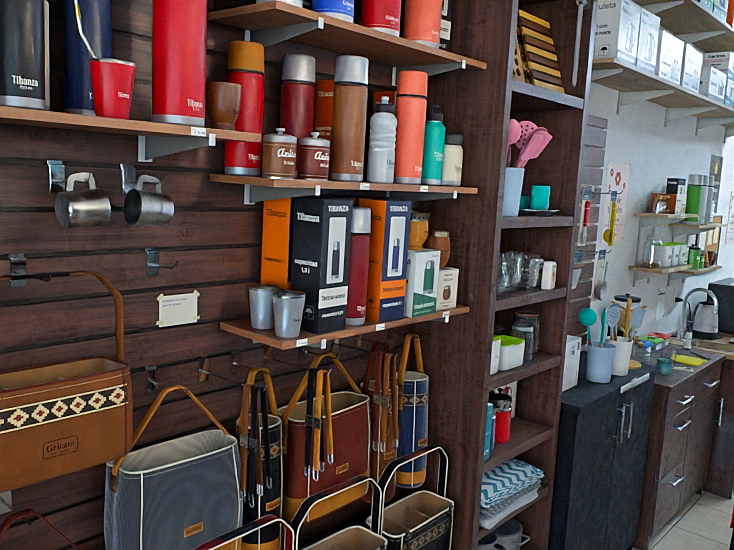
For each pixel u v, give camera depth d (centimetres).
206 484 156.0
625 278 387.8
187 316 166.9
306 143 161.2
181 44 130.9
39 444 125.0
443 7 206.9
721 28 374.7
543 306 263.3
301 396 200.6
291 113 172.5
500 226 213.5
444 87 220.5
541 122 258.3
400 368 219.3
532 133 218.4
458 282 222.4
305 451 176.8
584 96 246.3
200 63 134.3
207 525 157.0
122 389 137.1
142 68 150.0
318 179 162.6
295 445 180.0
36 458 124.8
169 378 165.6
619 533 320.4
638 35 285.0
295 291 166.9
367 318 187.9
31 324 139.1
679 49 322.3
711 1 348.4
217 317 175.7
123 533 144.7
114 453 137.0
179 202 161.3
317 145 161.1
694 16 352.4
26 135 133.6
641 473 333.5
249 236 178.4
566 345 277.9
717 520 385.8
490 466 229.5
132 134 146.1
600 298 325.7
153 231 157.2
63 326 144.2
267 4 145.6
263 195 172.5
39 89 113.7
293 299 159.9
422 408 220.0
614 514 311.7
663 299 442.2
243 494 172.9
